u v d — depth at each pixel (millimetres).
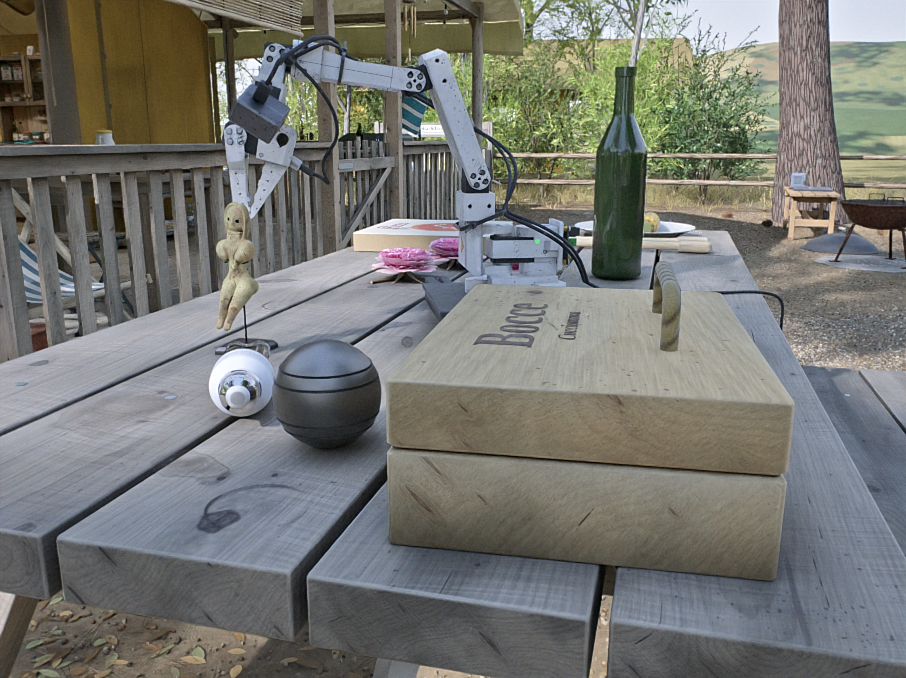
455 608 366
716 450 367
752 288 1116
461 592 369
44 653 1512
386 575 383
